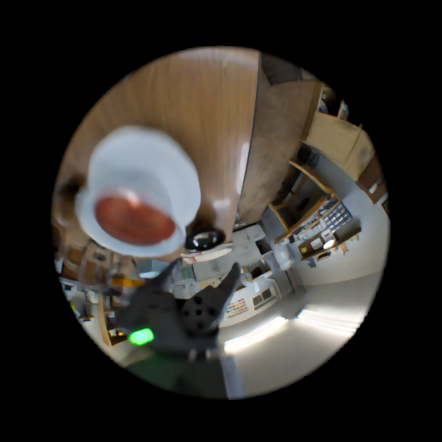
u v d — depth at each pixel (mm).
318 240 1005
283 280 1768
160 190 61
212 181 107
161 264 287
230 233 272
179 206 107
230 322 1285
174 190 88
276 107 270
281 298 1421
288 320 654
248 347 472
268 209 1657
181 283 1372
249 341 592
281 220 1395
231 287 60
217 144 69
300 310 681
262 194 1324
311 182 944
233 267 89
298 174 1110
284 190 1418
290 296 1295
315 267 1055
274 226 1592
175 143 55
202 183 104
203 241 208
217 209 157
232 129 58
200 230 138
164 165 59
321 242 936
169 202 73
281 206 1619
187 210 114
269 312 1184
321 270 889
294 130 446
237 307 1508
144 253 82
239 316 1368
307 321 377
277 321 749
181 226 63
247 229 2028
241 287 1709
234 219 208
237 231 2021
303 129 402
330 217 597
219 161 86
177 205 106
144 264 245
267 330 669
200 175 94
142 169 53
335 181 490
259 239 2019
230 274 77
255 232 1979
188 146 62
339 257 529
